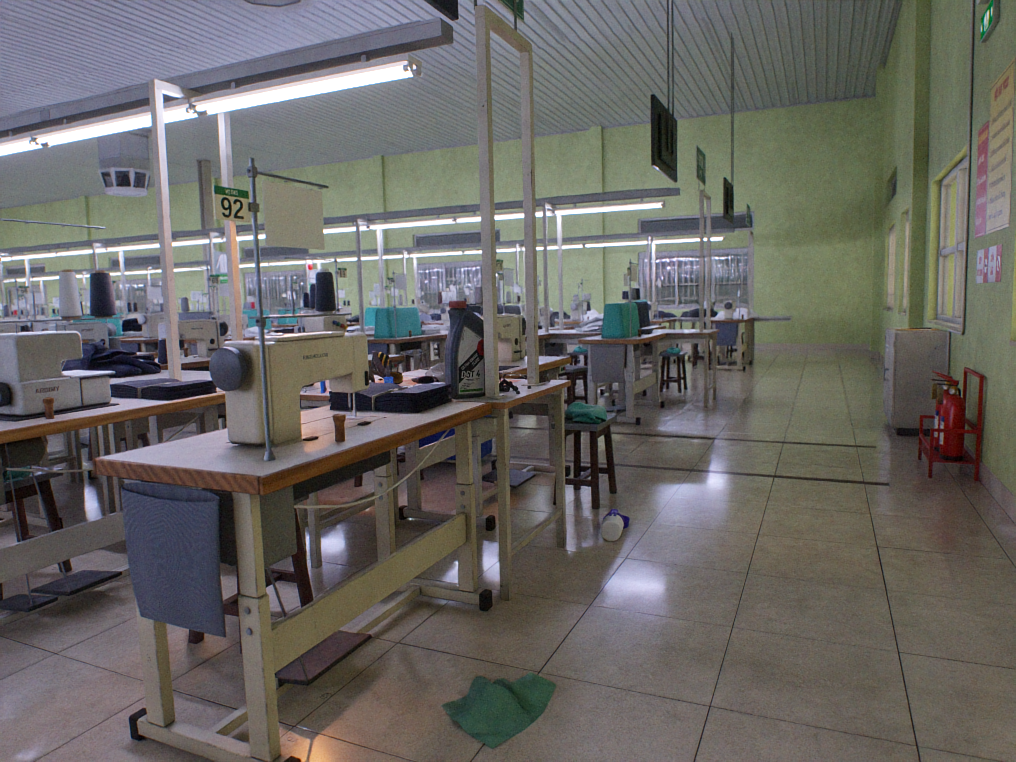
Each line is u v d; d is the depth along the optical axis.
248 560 1.553
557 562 2.970
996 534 3.140
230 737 1.797
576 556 3.034
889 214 10.206
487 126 2.473
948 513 3.464
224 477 1.514
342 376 2.139
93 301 2.495
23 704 1.953
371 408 2.364
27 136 3.781
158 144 3.131
